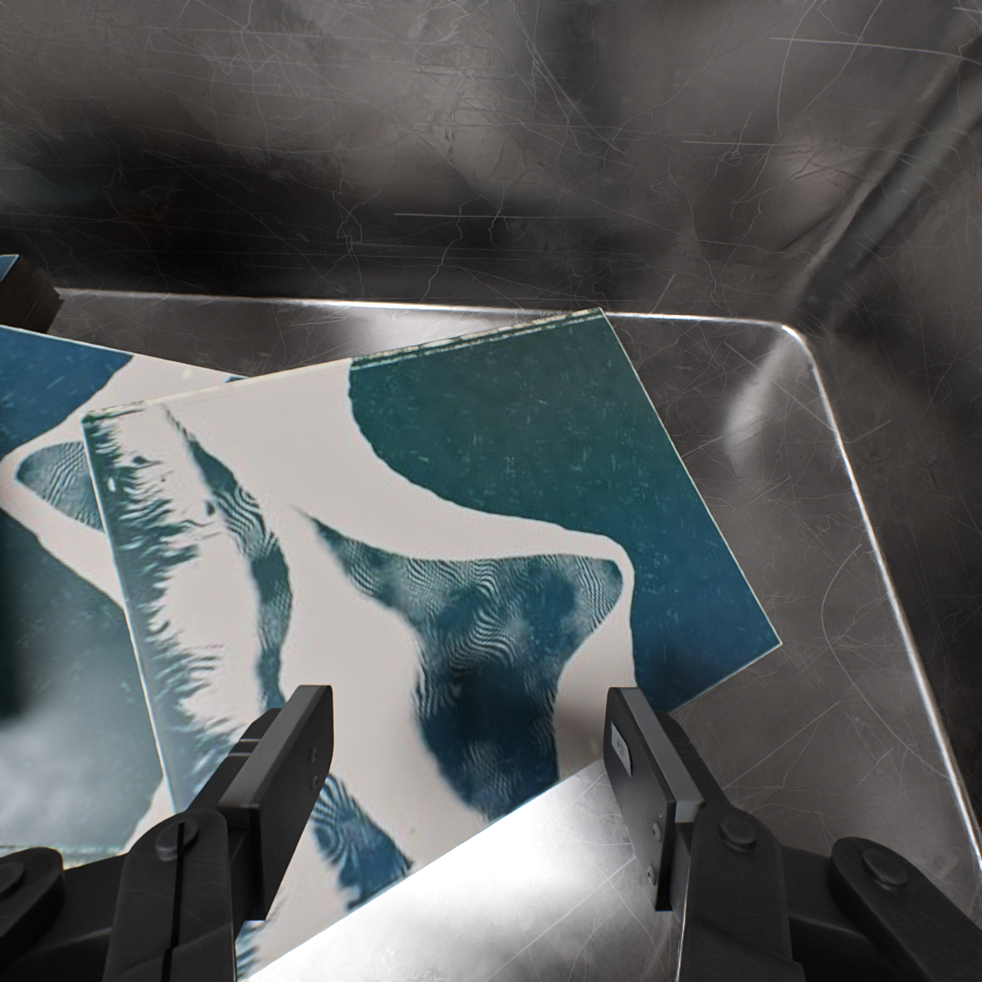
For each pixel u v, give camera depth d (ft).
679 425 0.988
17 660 0.541
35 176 0.874
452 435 0.675
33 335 0.659
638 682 0.626
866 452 0.919
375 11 0.659
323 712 0.345
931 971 0.179
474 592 0.612
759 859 0.223
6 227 0.967
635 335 1.097
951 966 0.181
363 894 0.479
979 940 0.191
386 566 0.594
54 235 0.980
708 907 0.199
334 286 1.074
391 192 0.882
